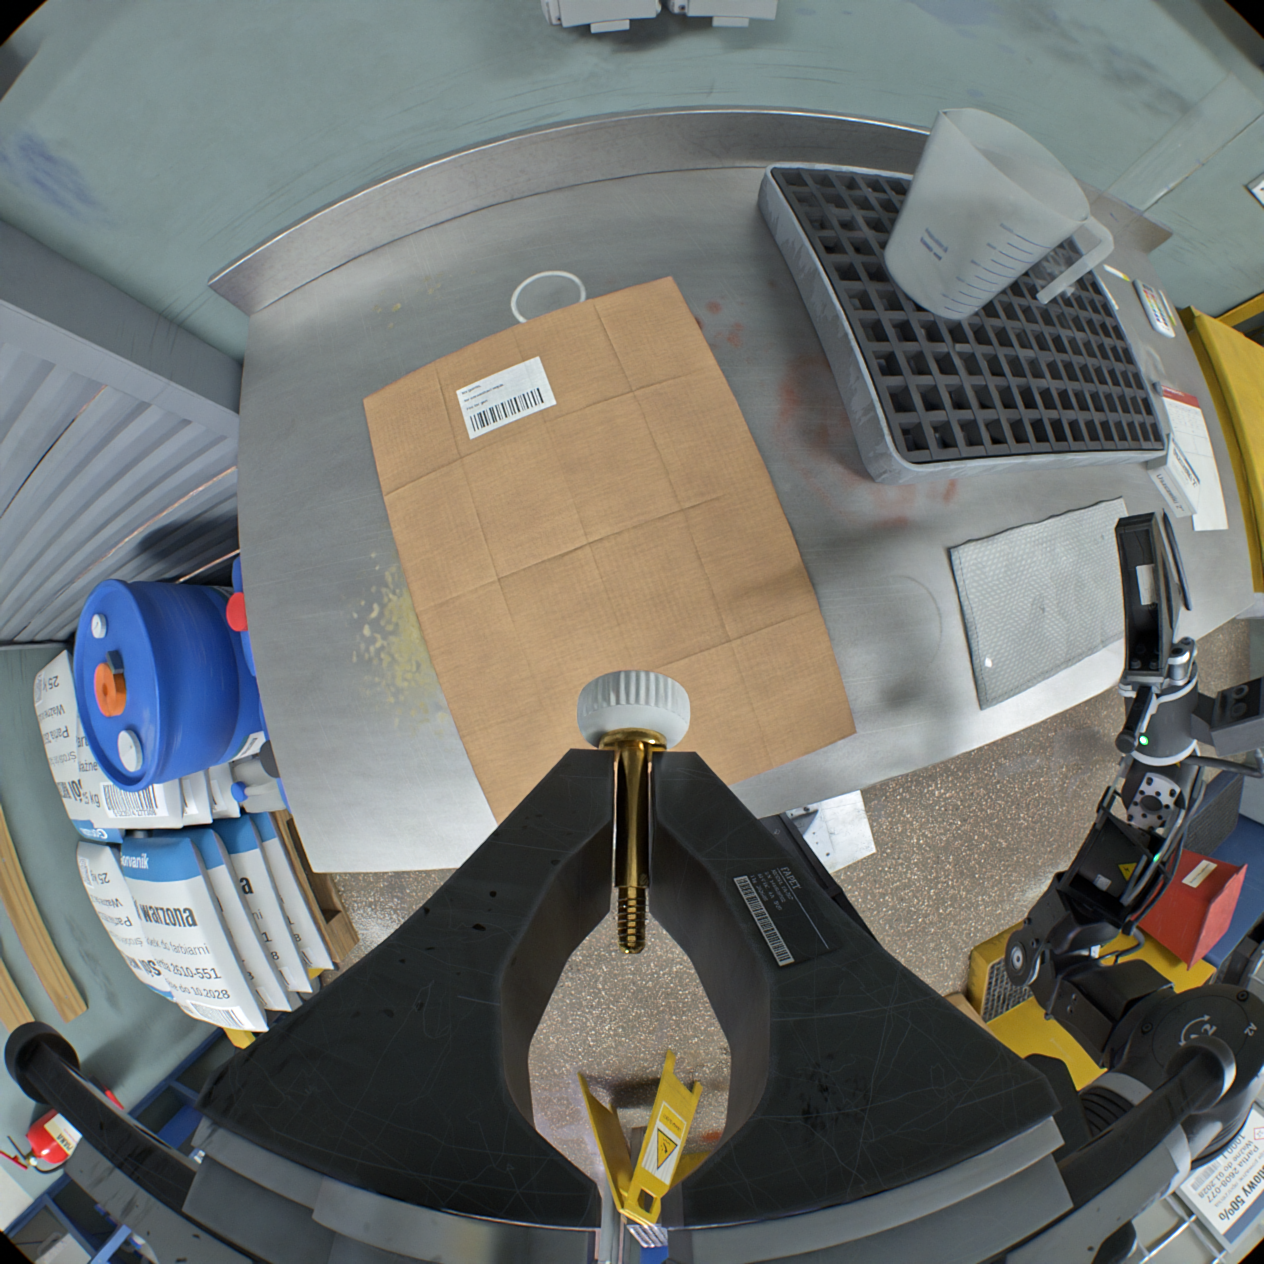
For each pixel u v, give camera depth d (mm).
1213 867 799
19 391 173
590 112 255
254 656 360
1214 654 1160
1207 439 315
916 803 1224
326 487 354
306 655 359
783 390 342
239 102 115
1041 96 145
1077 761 1203
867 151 293
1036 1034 947
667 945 1256
